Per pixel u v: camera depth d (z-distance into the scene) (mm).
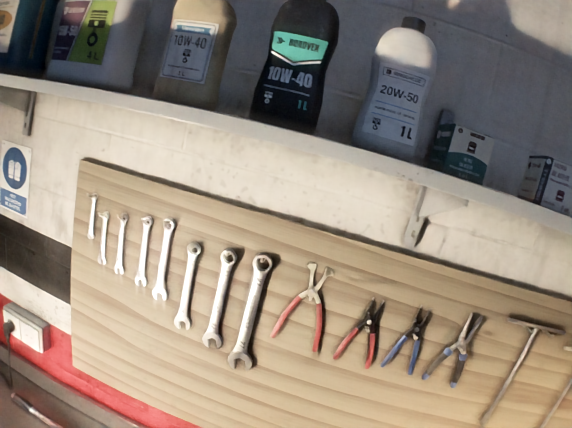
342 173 702
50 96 790
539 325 654
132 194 776
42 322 926
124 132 769
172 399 876
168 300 811
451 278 685
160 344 843
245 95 706
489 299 677
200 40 522
